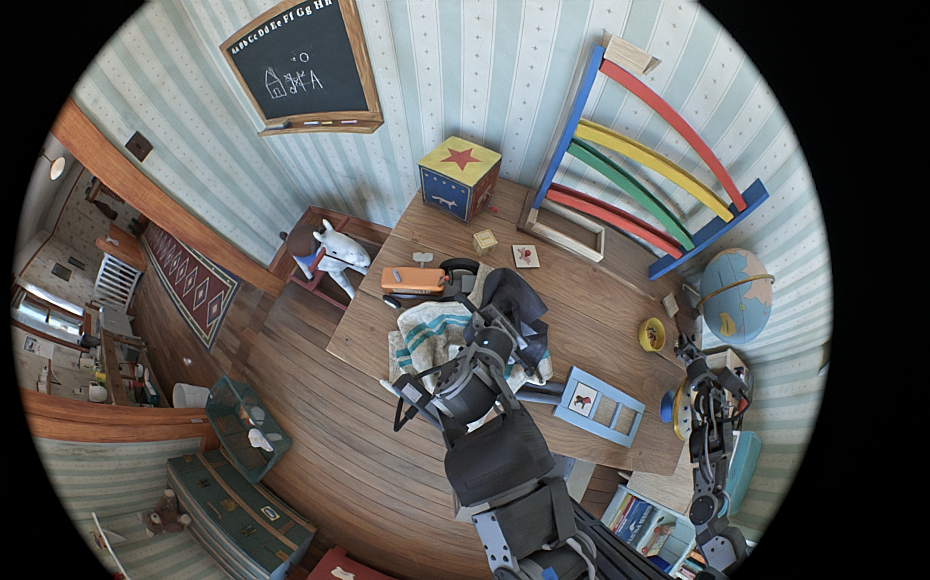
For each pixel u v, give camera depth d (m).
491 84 0.332
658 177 0.287
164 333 1.409
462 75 0.335
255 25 0.183
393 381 0.435
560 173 0.465
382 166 0.748
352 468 1.021
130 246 1.798
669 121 0.127
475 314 0.323
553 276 0.474
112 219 1.498
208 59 0.251
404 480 0.986
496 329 0.301
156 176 0.374
